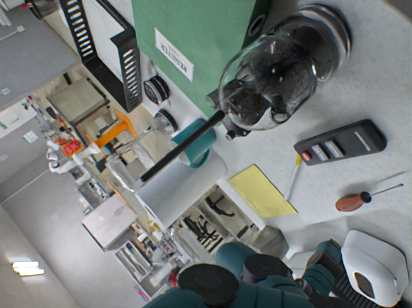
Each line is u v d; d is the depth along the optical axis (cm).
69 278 742.4
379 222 47.6
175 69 58.6
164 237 371.6
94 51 100.9
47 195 802.5
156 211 72.8
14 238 683.9
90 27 88.0
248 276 19.9
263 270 20.1
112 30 76.7
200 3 40.1
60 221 784.8
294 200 64.4
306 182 56.2
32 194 798.0
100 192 805.7
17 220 771.0
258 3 33.3
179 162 79.2
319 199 56.6
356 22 30.0
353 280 52.5
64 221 786.2
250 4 33.5
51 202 797.8
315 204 58.9
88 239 779.4
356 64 32.9
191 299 11.8
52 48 445.3
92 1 74.3
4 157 726.6
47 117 666.4
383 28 28.5
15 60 429.9
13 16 454.9
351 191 47.9
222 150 76.2
